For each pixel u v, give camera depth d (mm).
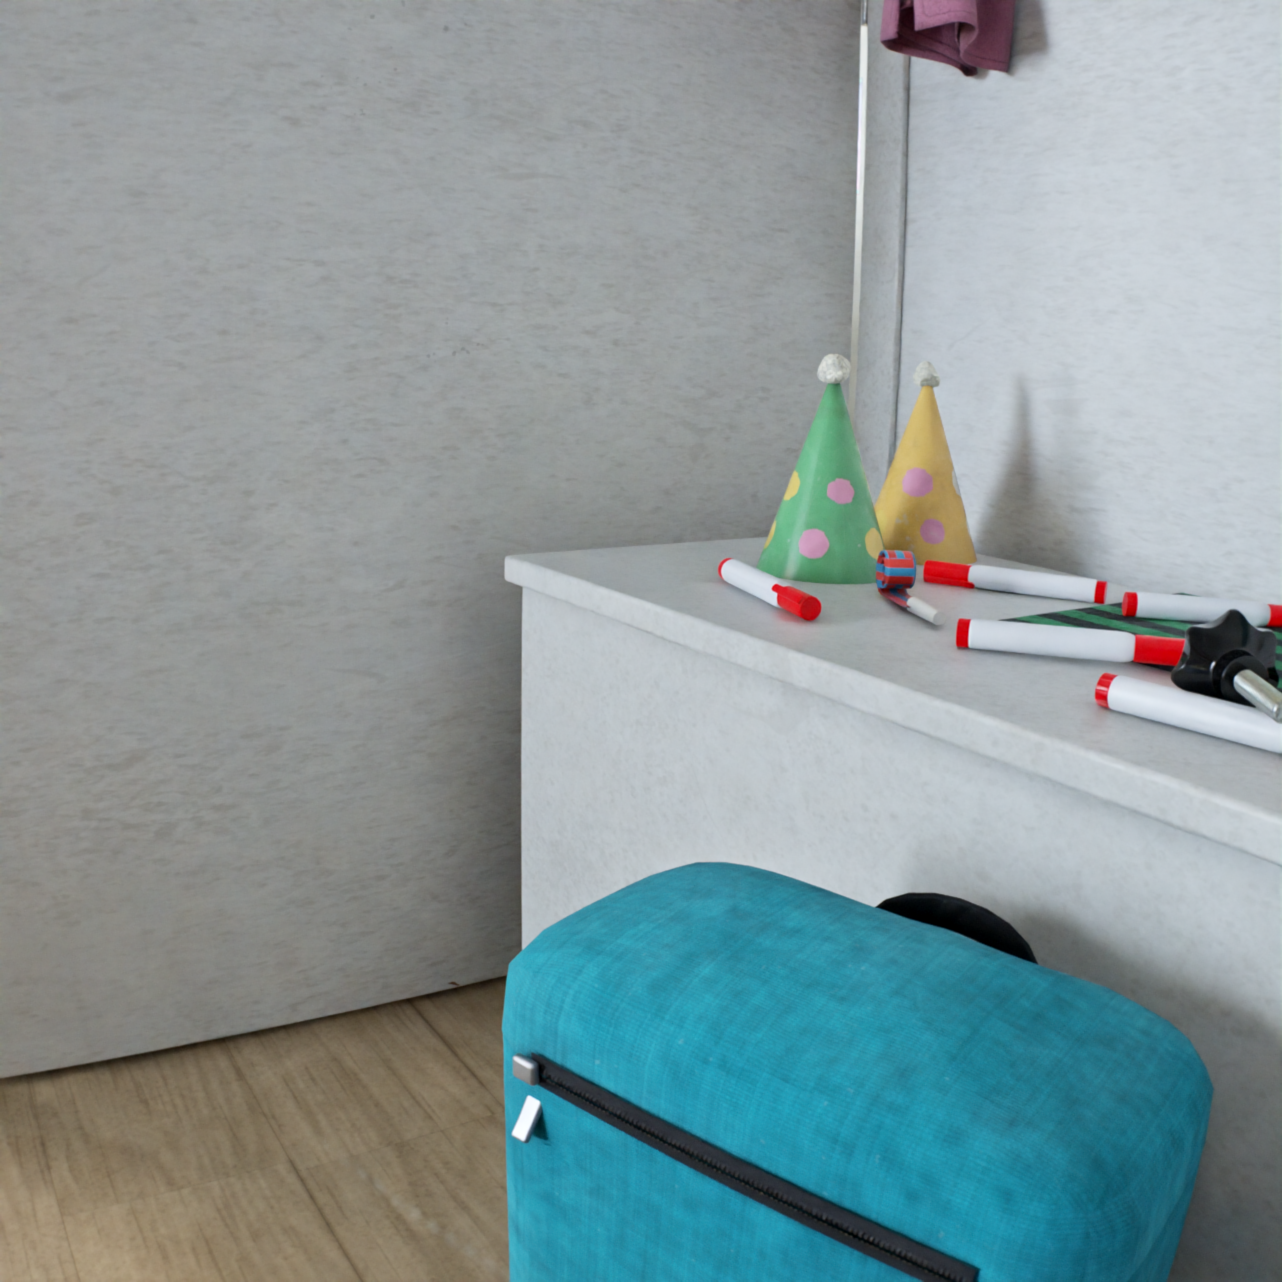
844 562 886
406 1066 1007
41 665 867
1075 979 434
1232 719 512
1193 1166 381
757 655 699
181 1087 941
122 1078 942
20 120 768
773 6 1095
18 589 846
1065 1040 392
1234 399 874
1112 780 494
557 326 1049
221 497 921
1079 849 526
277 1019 1038
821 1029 403
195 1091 938
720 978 433
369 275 947
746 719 733
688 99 1068
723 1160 397
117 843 927
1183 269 897
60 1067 931
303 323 926
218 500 920
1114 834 509
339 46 886
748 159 1118
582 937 476
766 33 1097
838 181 1182
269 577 956
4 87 755
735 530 1202
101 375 848
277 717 985
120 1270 711
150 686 919
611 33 1011
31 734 872
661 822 826
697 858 793
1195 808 458
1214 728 520
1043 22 972
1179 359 913
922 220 1135
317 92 886
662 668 806
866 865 652
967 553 1001
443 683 1063
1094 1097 364
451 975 1131
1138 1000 501
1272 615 752
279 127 877
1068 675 635
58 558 858
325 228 917
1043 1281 323
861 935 451
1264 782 463
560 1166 460
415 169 946
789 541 900
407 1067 1006
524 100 983
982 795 575
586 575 884
